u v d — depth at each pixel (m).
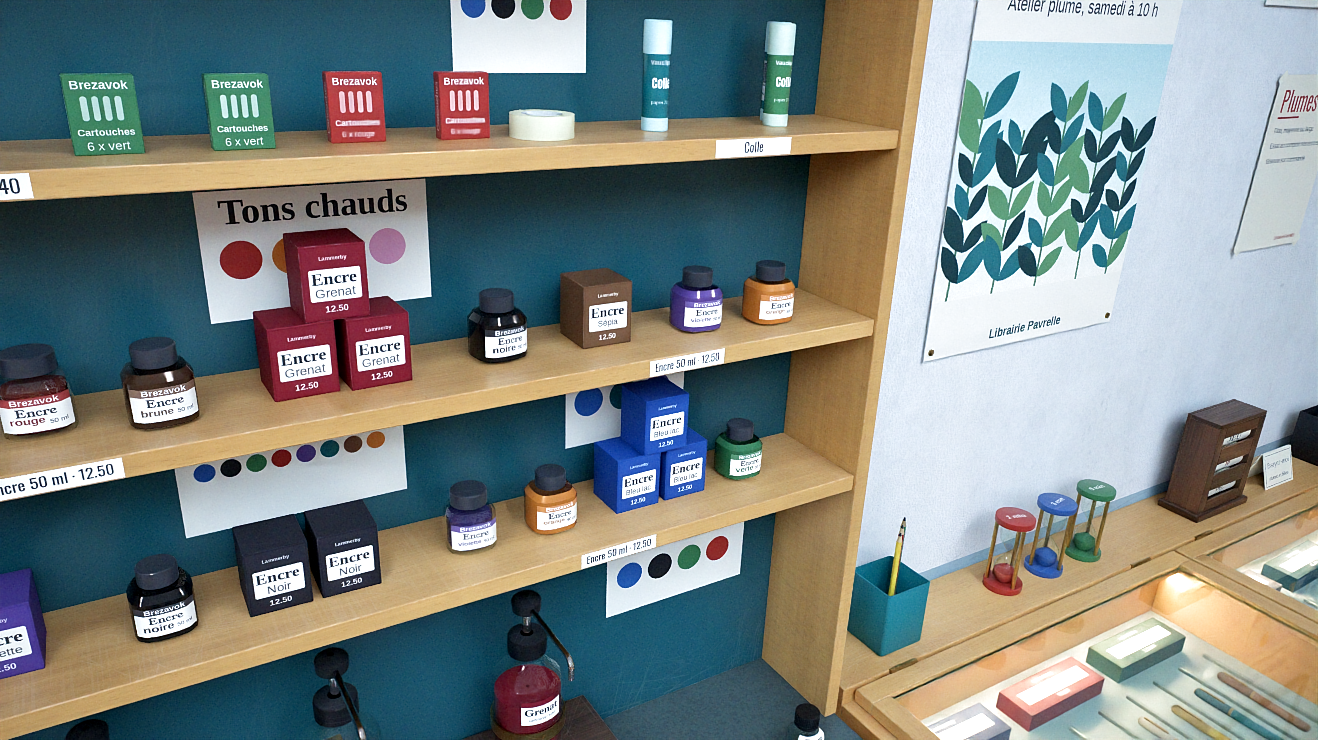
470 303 0.914
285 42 0.753
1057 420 1.552
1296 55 1.557
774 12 0.983
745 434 1.062
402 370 0.807
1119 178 1.408
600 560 0.936
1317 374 2.019
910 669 1.310
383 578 0.869
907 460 1.380
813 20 1.012
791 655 1.267
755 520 1.229
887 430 1.333
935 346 1.316
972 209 1.261
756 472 1.080
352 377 0.785
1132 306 1.554
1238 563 1.808
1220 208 1.594
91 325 0.749
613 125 0.894
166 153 0.657
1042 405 1.514
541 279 0.946
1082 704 1.437
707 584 1.222
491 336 0.844
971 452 1.456
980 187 1.254
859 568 1.357
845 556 1.136
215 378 0.802
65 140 0.690
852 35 0.985
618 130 0.863
